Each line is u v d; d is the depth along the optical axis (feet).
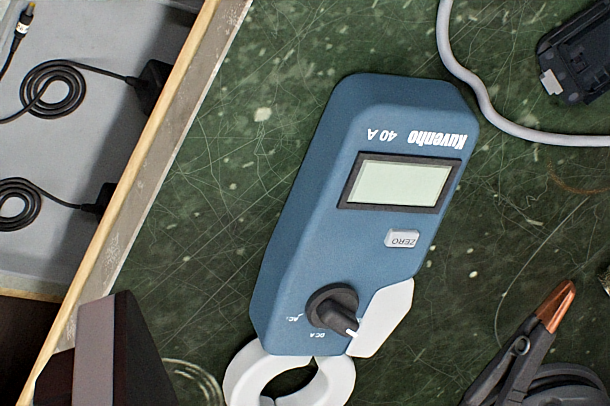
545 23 1.972
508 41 1.971
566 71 2.012
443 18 1.887
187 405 2.228
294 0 1.813
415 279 2.215
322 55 1.883
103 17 3.870
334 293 2.012
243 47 1.834
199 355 2.166
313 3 1.826
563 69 2.008
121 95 4.052
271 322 2.045
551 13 1.964
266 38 1.837
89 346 0.564
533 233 2.237
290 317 2.038
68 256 4.363
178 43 4.004
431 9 1.893
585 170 2.185
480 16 1.927
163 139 1.942
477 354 2.381
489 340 2.368
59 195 4.205
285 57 1.866
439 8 1.884
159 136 1.955
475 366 2.400
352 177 1.901
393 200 1.953
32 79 3.906
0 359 5.477
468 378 2.414
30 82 3.910
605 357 2.506
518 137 2.094
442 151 1.932
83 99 4.018
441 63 1.958
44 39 3.852
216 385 2.221
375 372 2.324
